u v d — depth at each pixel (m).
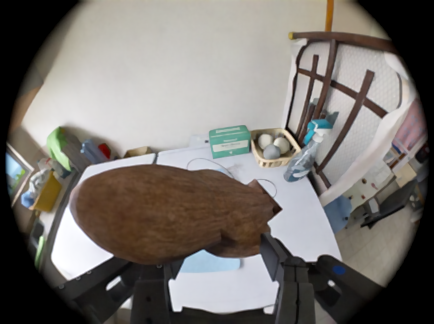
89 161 0.626
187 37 0.327
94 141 0.613
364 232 0.726
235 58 0.412
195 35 0.325
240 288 0.215
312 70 0.288
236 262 0.265
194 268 0.260
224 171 0.489
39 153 0.472
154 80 0.442
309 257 0.235
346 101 0.213
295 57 0.337
